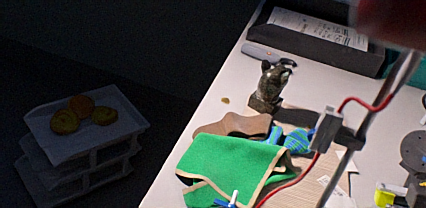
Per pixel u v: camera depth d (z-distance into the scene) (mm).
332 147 804
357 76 1029
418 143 557
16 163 1685
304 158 767
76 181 1686
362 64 1018
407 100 982
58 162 1430
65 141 1540
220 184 667
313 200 694
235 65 977
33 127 1546
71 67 2087
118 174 1688
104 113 1643
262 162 716
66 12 1898
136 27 1821
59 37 1999
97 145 1490
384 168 790
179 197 657
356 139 373
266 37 1057
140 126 1661
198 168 680
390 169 790
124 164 1664
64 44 2015
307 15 1236
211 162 700
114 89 1759
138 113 1653
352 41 1154
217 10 1647
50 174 1542
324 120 372
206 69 1830
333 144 811
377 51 1090
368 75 1030
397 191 626
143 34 1830
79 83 2135
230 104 860
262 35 1057
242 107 859
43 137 1537
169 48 1829
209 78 1854
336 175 409
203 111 829
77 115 1593
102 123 1618
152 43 1843
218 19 1668
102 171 1745
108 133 1607
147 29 1808
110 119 1633
